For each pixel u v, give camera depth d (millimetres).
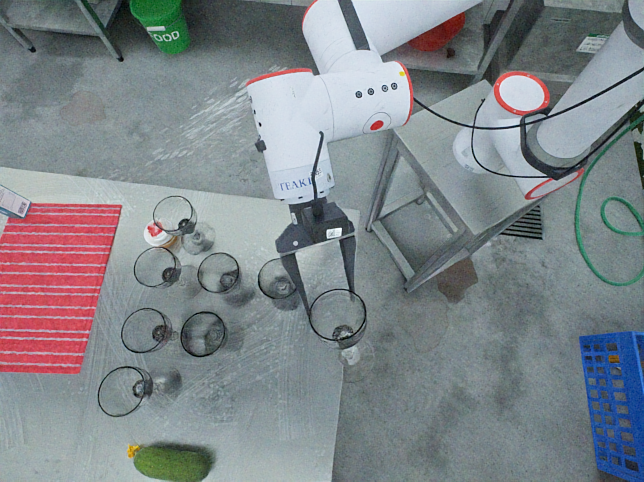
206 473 631
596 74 499
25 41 1990
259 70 2019
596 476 1342
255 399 702
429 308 1558
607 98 506
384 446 1374
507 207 882
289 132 389
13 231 818
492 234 1290
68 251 802
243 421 688
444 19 448
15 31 1927
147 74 2006
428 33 1852
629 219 1707
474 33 1858
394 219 1704
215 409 695
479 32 1861
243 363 725
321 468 661
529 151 680
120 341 739
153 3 1862
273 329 748
